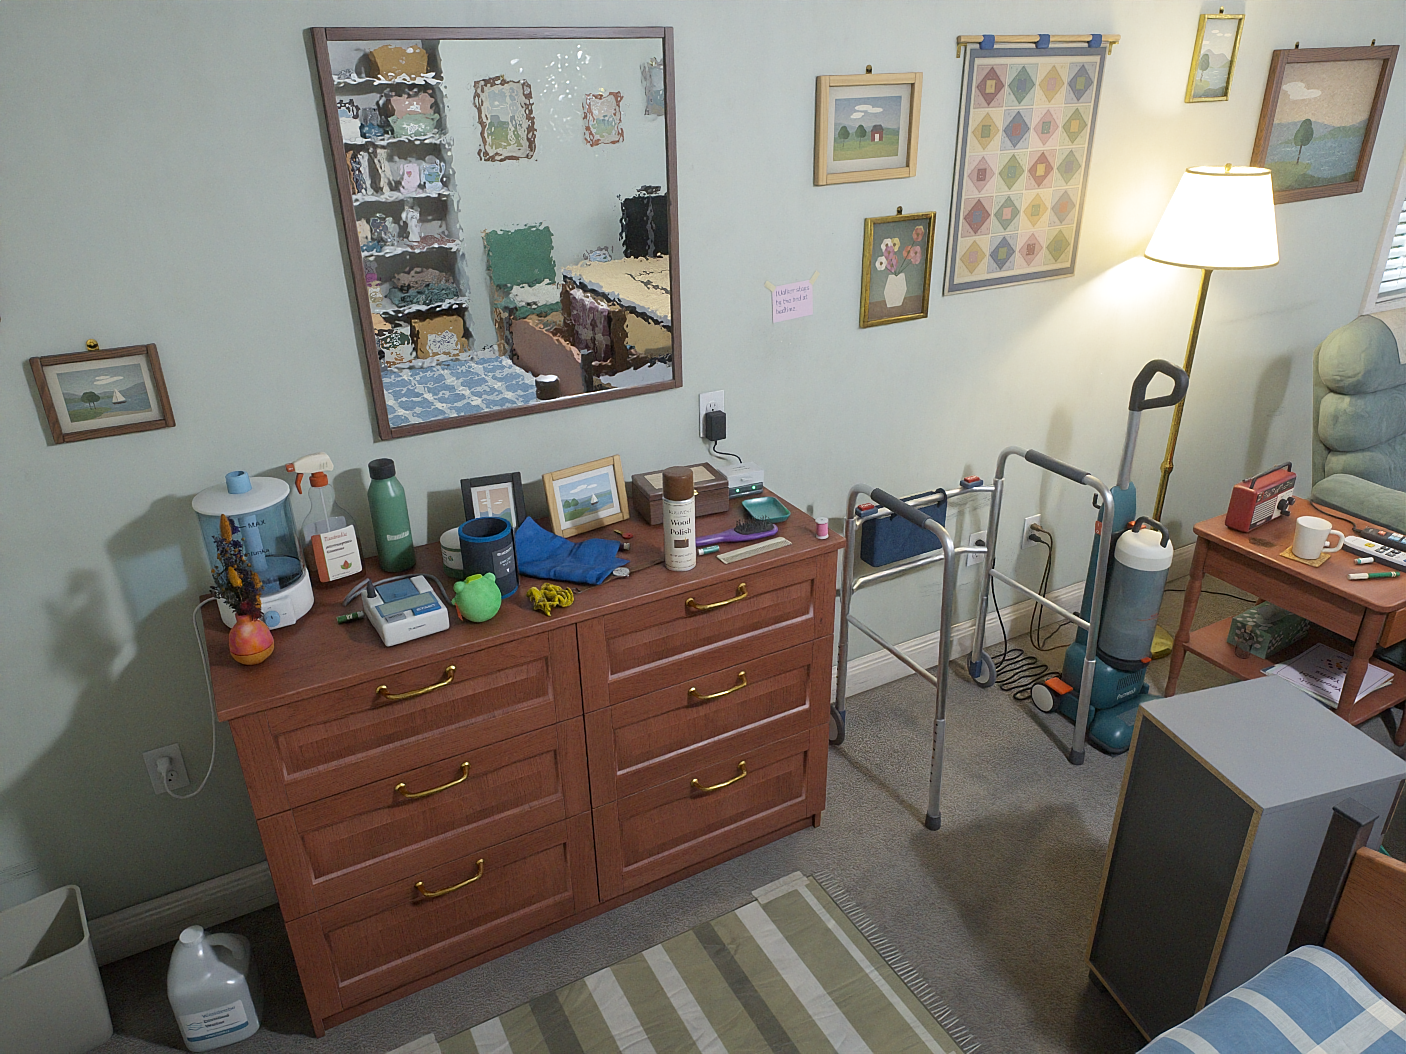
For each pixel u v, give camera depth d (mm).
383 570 2082
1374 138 3292
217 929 2297
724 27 2100
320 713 1736
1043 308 2880
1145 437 3349
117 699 2017
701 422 2446
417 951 2058
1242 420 3590
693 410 2428
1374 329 2943
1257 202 2629
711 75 2126
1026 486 3145
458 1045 2008
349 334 1967
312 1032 2047
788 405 2563
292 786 1764
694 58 2094
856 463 2755
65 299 1715
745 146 2228
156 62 1651
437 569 2082
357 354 1989
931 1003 2084
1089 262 2901
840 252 2461
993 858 2458
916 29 2327
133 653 1998
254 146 1765
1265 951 1752
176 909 2246
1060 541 3339
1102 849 2480
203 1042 1995
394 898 1968
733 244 2307
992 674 3058
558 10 1927
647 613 2005
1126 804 1920
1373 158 3376
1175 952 1845
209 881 2270
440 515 2208
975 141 2519
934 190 2529
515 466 2252
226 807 2225
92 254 1709
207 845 2237
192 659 2061
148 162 1698
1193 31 2754
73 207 1671
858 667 3067
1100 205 2835
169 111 1685
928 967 2167
